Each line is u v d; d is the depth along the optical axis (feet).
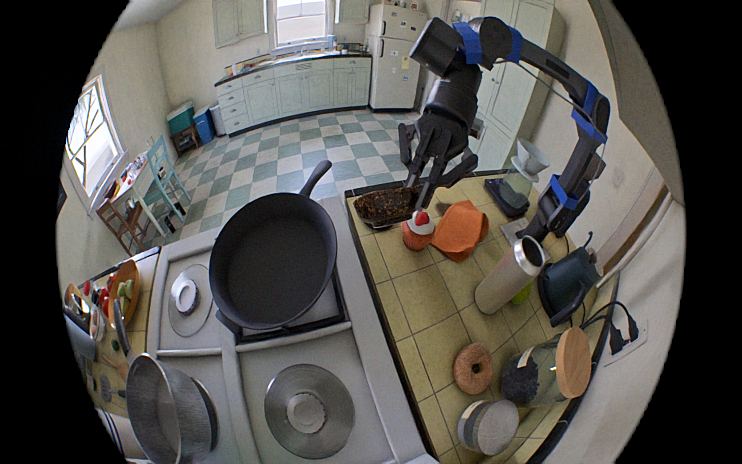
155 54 3.014
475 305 1.211
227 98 6.635
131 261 0.877
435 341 1.072
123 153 2.807
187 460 0.243
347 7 6.290
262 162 6.918
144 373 0.411
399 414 0.818
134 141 3.442
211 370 0.816
